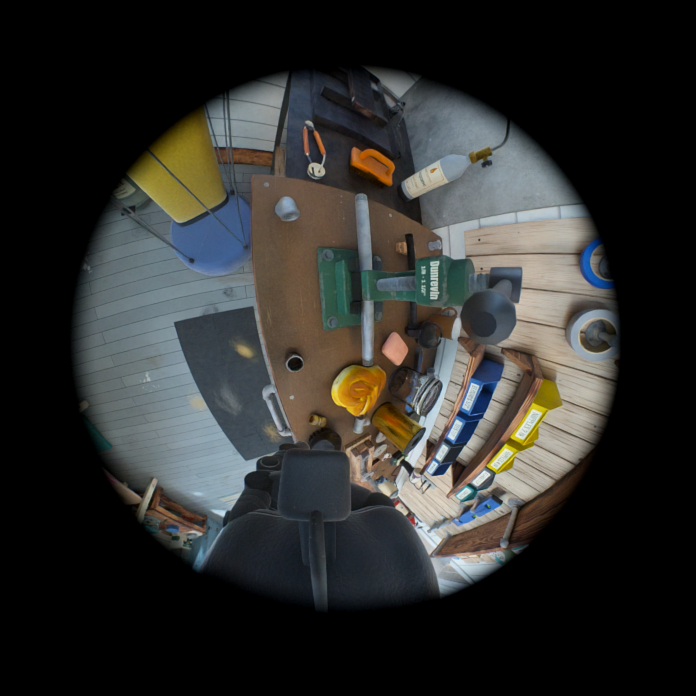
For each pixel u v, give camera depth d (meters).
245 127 0.294
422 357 0.461
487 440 0.355
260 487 0.059
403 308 0.375
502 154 0.133
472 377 0.297
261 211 0.162
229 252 0.601
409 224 0.319
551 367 0.194
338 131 0.202
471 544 0.231
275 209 0.168
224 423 0.920
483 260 0.314
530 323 0.238
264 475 0.071
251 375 0.987
